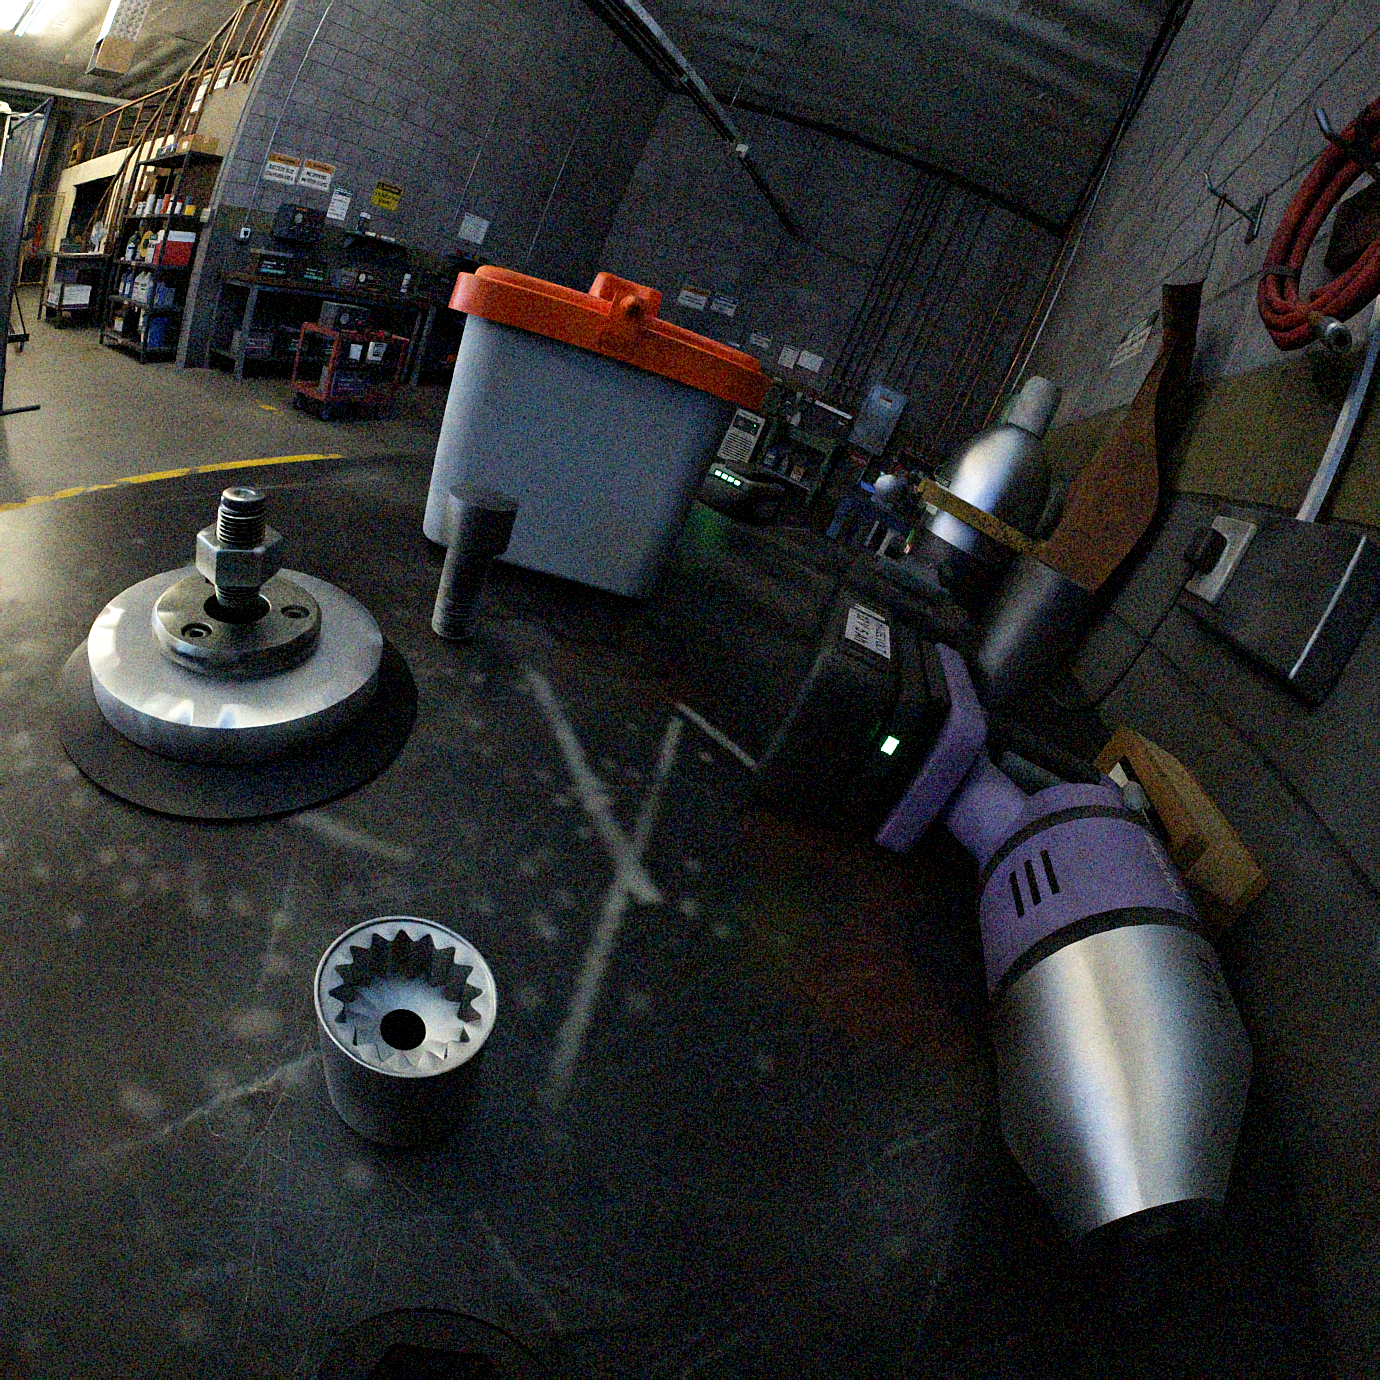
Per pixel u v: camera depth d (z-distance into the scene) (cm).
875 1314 9.2
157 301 336.0
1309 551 30.1
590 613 34.3
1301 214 30.0
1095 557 75.3
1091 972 13.3
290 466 37.0
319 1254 7.3
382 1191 9.0
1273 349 45.9
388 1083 8.0
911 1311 9.4
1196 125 89.5
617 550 34.8
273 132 301.0
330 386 337.2
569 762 22.9
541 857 18.5
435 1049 9.8
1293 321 29.7
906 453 715.6
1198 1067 9.6
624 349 27.5
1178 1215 7.7
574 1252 9.3
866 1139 13.6
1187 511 61.5
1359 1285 6.7
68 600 17.8
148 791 13.5
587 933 16.7
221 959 11.4
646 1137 12.1
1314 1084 15.9
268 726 15.4
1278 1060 19.2
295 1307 6.2
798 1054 15.5
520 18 388.1
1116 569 79.6
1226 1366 6.4
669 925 18.1
